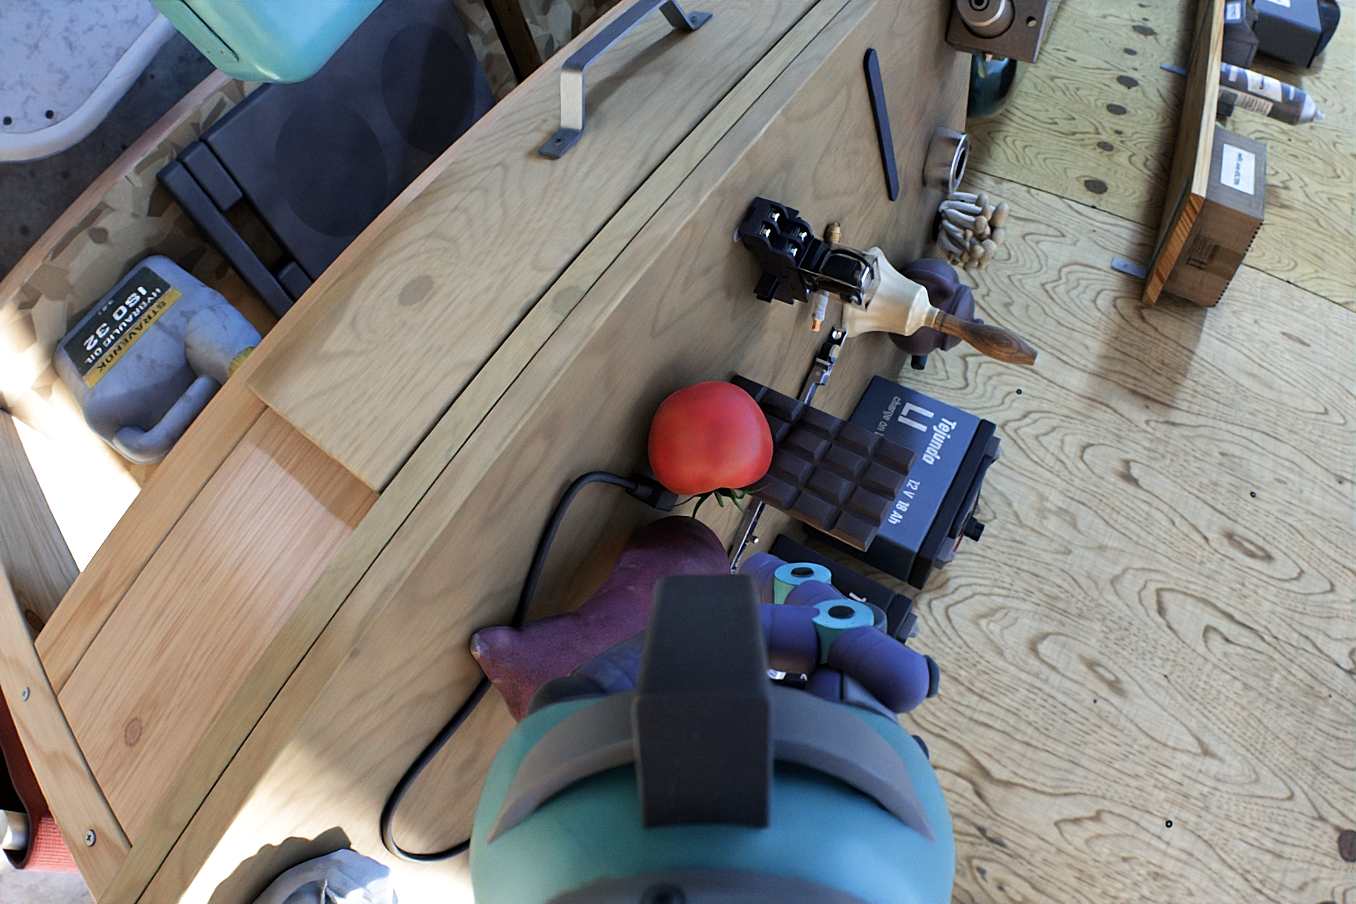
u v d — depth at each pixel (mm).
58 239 566
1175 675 601
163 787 235
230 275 748
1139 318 825
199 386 551
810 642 134
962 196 693
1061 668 640
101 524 889
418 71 813
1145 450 734
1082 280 877
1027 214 960
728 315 376
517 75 1248
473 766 338
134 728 252
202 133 645
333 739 236
